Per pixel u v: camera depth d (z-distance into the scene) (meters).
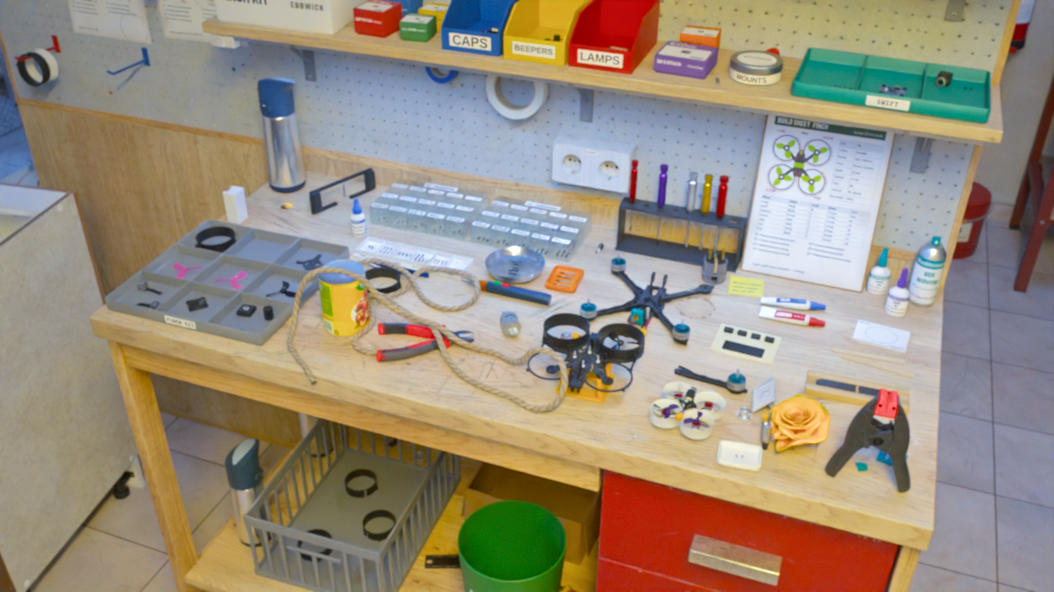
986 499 2.494
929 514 1.274
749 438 1.399
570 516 2.165
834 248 1.713
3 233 2.202
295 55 1.981
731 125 1.728
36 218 2.010
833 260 1.720
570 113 1.828
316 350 1.573
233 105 2.104
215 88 2.098
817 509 1.302
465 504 2.082
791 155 1.692
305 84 2.009
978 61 1.527
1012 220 3.667
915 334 1.616
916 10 1.522
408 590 1.997
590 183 1.836
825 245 1.717
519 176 1.938
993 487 2.530
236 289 1.719
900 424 1.250
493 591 1.737
